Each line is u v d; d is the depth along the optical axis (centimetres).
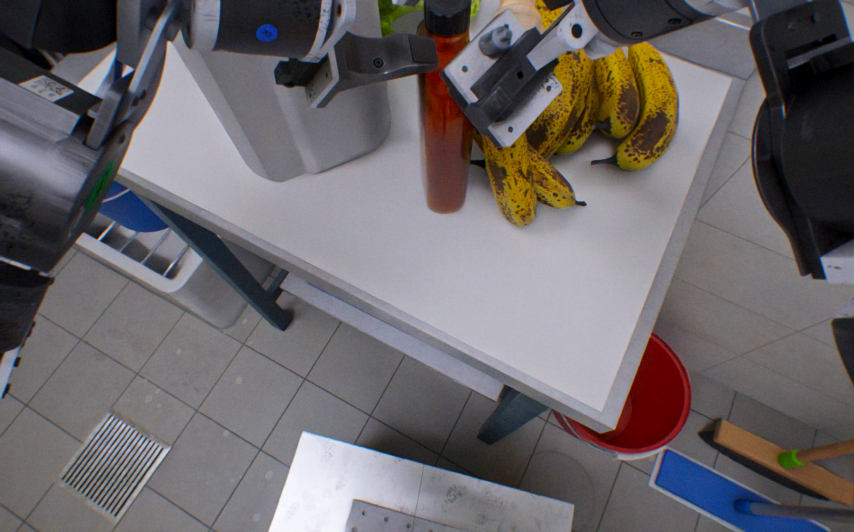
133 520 121.2
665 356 112.8
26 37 19.1
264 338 138.8
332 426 129.2
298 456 82.2
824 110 15.8
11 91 19.3
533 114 24.2
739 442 117.8
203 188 52.7
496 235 50.0
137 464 125.9
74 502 123.0
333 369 135.1
